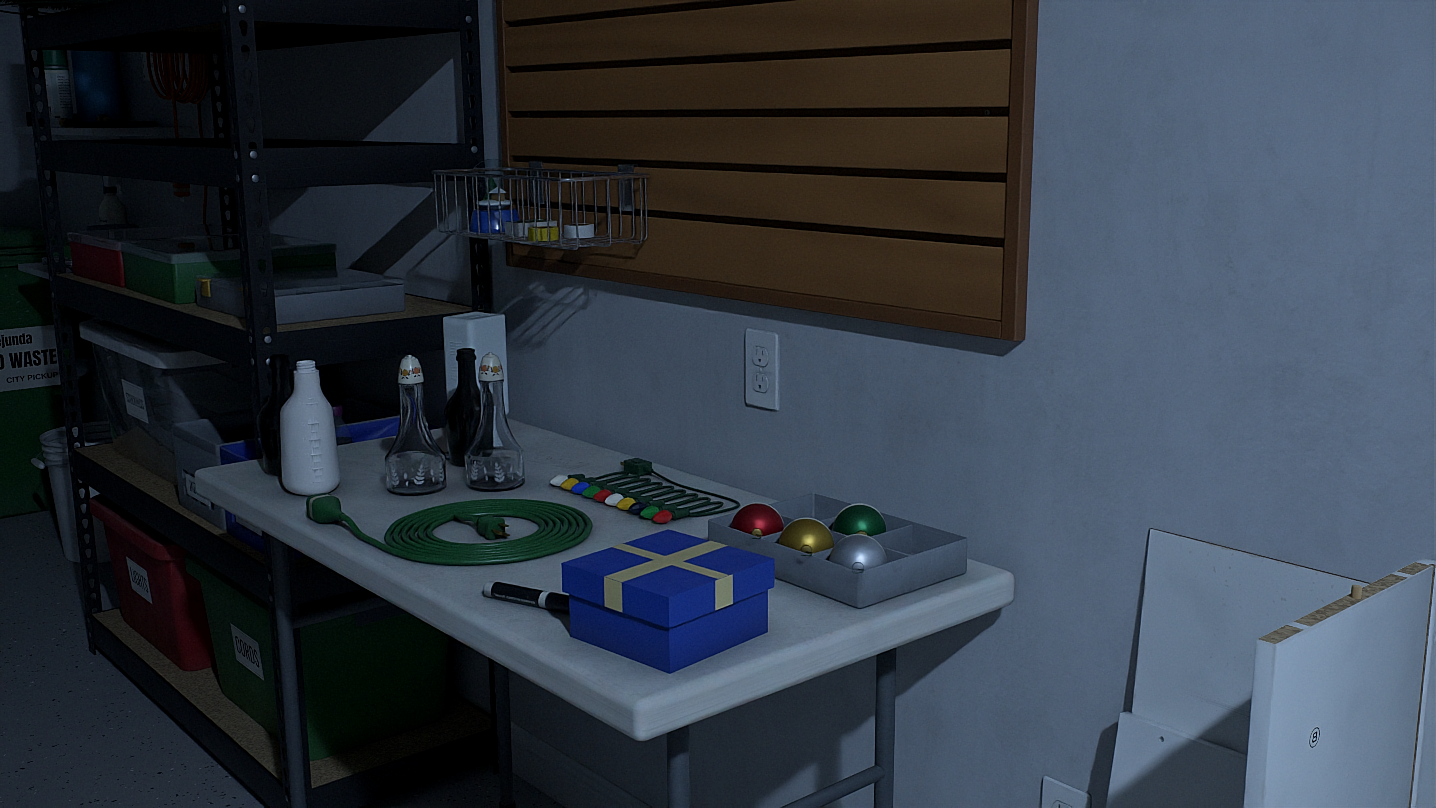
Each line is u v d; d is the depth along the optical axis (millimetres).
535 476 2109
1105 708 1620
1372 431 1331
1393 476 1322
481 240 2515
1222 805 1468
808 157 1842
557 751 2602
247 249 2237
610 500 1932
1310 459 1383
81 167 2867
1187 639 1509
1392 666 1164
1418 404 1294
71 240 3113
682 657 1373
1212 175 1421
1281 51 1347
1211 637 1487
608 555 1467
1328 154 1326
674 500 1973
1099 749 1636
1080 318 1570
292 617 2217
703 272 2046
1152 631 1542
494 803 2606
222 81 3358
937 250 1693
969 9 1604
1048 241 1589
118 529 3065
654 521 1872
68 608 3653
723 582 1396
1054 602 1656
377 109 2800
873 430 1848
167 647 3044
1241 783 1452
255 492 2028
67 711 3020
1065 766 1679
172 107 3690
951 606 1585
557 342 2411
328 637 2530
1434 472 1292
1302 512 1398
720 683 1361
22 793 2655
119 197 4138
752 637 1452
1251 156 1386
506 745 2518
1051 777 1697
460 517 1855
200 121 3514
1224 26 1388
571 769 2564
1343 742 1121
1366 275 1314
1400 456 1314
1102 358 1555
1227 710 1479
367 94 2824
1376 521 1341
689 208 2050
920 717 1857
